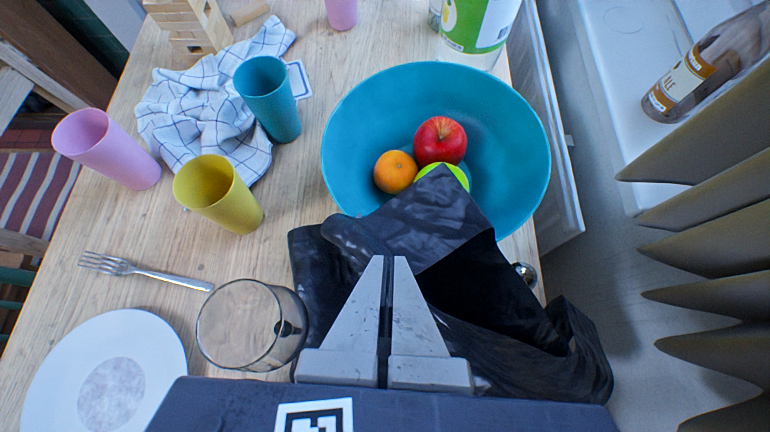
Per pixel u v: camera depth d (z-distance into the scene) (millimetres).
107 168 430
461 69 435
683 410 362
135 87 583
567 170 514
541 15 729
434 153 417
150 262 457
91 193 504
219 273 446
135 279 449
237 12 622
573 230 493
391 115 476
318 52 593
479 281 304
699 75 373
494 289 301
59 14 1577
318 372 103
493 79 424
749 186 234
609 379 326
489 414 84
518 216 362
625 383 451
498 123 441
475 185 460
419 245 214
